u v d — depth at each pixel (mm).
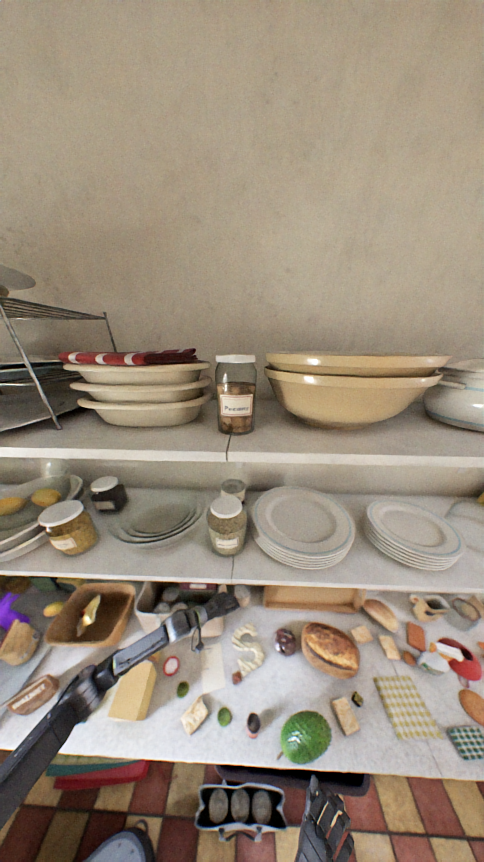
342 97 347
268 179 396
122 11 316
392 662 882
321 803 396
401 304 488
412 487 766
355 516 682
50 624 982
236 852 851
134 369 322
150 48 331
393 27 314
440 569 501
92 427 400
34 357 520
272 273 467
